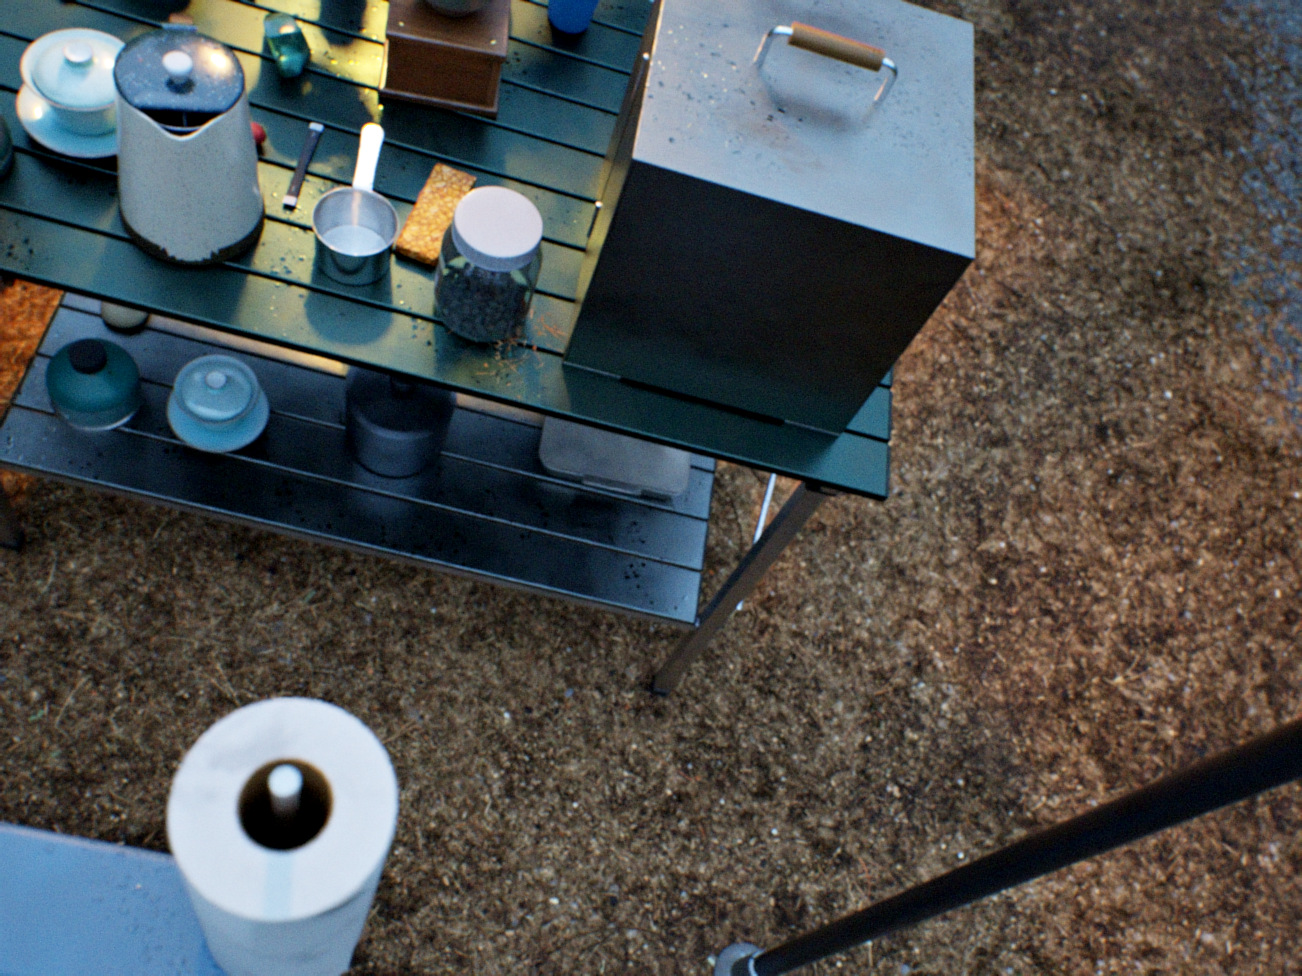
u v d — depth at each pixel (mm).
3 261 1091
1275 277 2646
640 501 1670
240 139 1057
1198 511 2272
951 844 1834
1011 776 1913
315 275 1167
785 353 1126
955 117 1063
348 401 1506
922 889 1164
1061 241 2528
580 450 1630
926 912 1165
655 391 1203
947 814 1855
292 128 1244
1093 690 2027
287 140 1235
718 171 960
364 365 1141
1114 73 2847
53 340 1563
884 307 1053
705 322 1103
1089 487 2233
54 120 1161
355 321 1154
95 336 1581
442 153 1279
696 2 1048
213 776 549
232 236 1130
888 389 1280
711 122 984
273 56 1283
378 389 1516
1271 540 2284
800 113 1015
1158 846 1920
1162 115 2817
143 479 1506
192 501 1508
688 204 979
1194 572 2201
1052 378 2337
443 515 1585
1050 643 2050
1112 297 2487
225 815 543
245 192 1107
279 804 529
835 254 1005
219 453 1549
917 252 990
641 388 1201
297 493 1549
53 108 1122
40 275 1094
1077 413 2312
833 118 1023
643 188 970
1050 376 2340
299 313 1143
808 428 1225
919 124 1046
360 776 566
